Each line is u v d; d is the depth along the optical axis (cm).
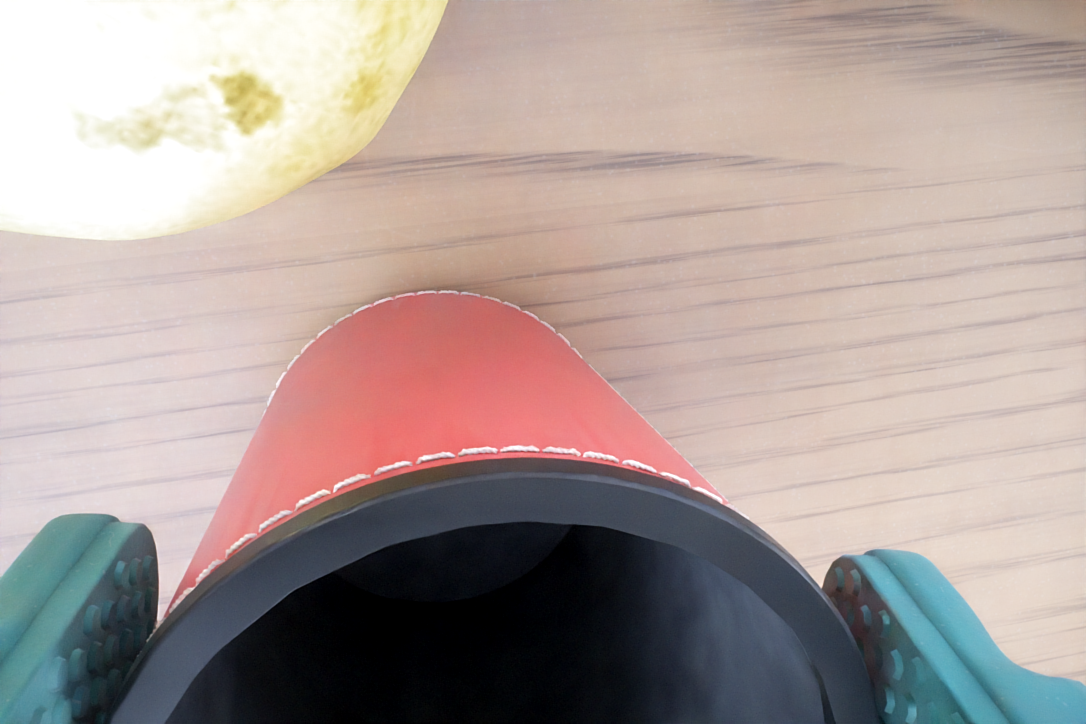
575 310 18.5
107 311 17.1
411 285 17.9
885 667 10.1
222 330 17.6
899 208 19.0
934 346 20.1
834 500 20.8
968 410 20.7
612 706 15.3
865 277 19.3
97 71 9.3
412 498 8.4
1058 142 19.1
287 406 13.6
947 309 19.8
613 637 16.3
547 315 18.5
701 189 18.2
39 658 8.3
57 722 8.6
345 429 10.7
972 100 18.5
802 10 17.4
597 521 8.7
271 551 8.3
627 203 18.0
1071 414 21.2
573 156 17.6
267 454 11.7
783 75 17.8
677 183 18.1
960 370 20.3
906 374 20.2
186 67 9.6
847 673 9.8
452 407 10.6
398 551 18.8
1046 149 19.1
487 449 9.1
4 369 17.1
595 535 18.3
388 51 10.9
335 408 11.7
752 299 19.1
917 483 21.1
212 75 9.7
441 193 17.4
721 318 19.1
